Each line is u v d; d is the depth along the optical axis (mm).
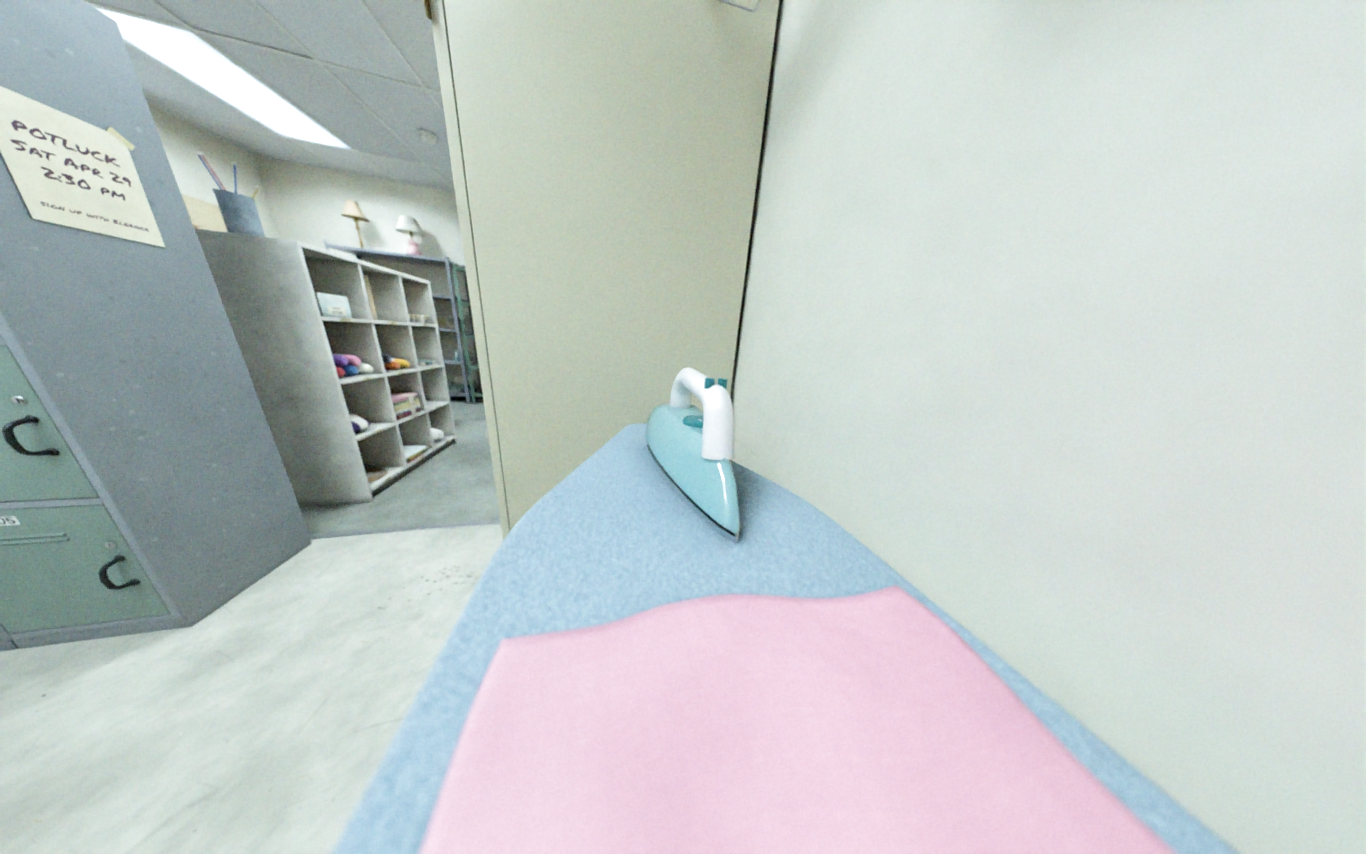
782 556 256
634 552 247
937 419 271
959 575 254
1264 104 135
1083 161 187
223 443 1013
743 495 357
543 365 585
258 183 3107
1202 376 150
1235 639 142
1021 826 115
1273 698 134
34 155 680
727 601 206
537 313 554
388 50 1751
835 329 394
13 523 751
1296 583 129
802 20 461
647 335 617
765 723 141
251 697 778
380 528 1443
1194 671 152
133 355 822
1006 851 109
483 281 518
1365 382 117
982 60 238
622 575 223
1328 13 123
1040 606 206
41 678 784
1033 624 210
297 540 1251
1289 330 131
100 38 770
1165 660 160
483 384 570
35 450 721
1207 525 149
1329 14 123
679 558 245
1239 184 141
